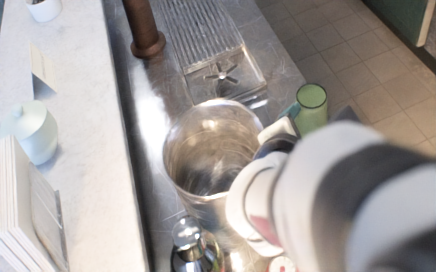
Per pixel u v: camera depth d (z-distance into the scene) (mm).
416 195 96
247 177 340
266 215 207
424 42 2198
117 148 669
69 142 695
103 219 586
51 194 595
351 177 116
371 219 101
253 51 1095
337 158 132
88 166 654
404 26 2231
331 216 115
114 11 1339
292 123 456
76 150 681
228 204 347
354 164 120
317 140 148
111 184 624
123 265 536
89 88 778
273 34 1128
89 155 669
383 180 106
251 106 968
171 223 803
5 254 460
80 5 982
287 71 1025
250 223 289
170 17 1211
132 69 1130
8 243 452
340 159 127
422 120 2019
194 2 1241
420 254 62
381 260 73
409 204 94
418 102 2095
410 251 64
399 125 2022
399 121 2038
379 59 2339
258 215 239
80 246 564
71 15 960
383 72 2268
